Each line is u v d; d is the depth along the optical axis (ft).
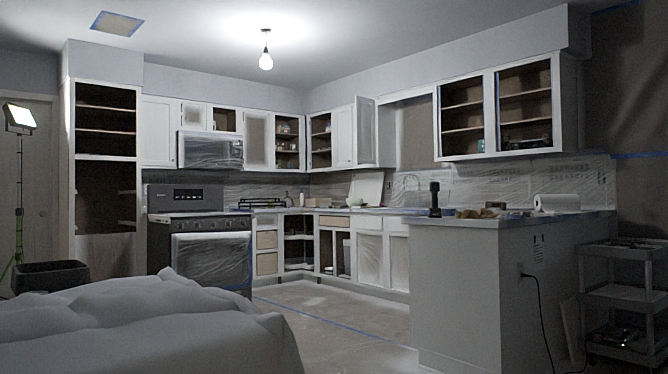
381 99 15.543
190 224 12.056
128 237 13.413
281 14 11.048
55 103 13.937
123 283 4.783
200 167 15.766
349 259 15.774
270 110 17.924
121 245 13.276
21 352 2.646
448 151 14.175
